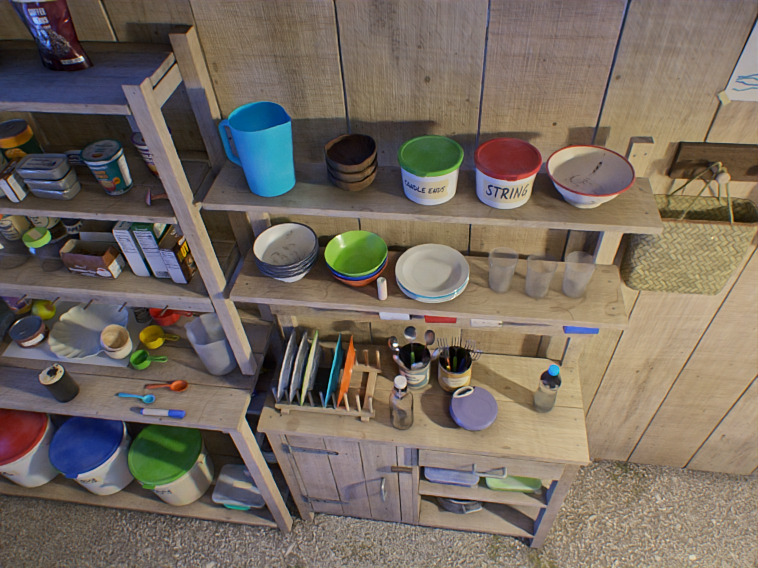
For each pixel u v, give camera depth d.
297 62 1.299
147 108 1.109
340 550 2.304
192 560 2.300
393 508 2.163
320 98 1.359
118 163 1.338
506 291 1.460
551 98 1.283
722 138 1.300
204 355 1.872
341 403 1.822
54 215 1.369
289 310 1.816
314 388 1.865
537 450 1.685
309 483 2.089
